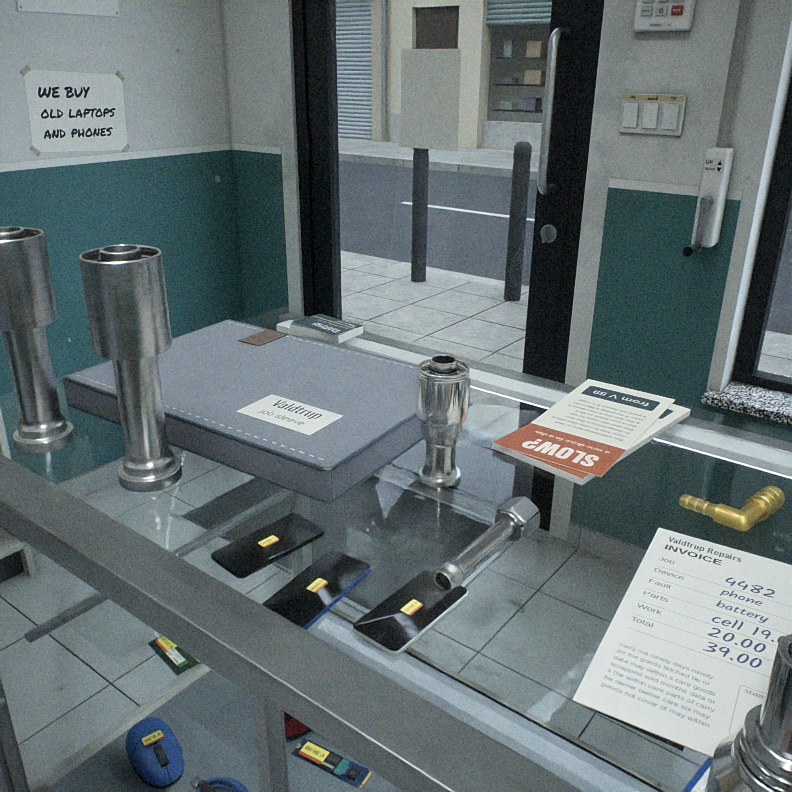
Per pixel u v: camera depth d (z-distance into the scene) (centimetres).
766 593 53.2
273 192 255.4
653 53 169.6
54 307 68.9
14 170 205.7
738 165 166.1
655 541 58.9
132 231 238.8
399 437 70.7
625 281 189.8
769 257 176.7
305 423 70.1
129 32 221.9
